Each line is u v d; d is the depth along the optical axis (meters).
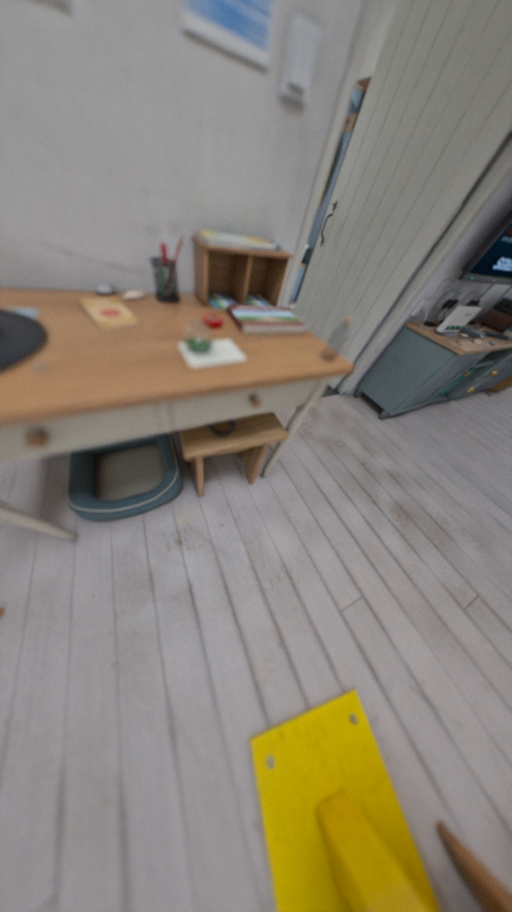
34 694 0.580
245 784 0.536
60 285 0.597
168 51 0.398
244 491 1.069
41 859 0.446
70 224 0.518
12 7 0.328
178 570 0.812
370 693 0.671
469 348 1.128
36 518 0.627
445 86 0.878
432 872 0.496
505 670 0.754
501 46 0.745
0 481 0.934
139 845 0.469
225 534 0.921
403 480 1.262
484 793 0.578
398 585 0.886
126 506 0.852
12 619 0.666
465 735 0.641
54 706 0.572
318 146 0.572
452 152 0.902
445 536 1.062
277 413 1.502
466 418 1.810
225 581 0.810
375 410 1.697
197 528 0.921
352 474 1.237
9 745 0.526
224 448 0.677
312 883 0.463
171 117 0.454
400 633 0.781
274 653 0.700
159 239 0.599
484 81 0.792
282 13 0.411
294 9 0.412
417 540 1.028
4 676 0.593
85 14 0.350
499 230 0.916
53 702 0.576
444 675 0.723
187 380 0.400
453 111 0.875
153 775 0.527
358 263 1.366
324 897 0.455
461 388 1.703
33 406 0.307
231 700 0.622
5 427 0.339
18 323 0.429
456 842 0.500
